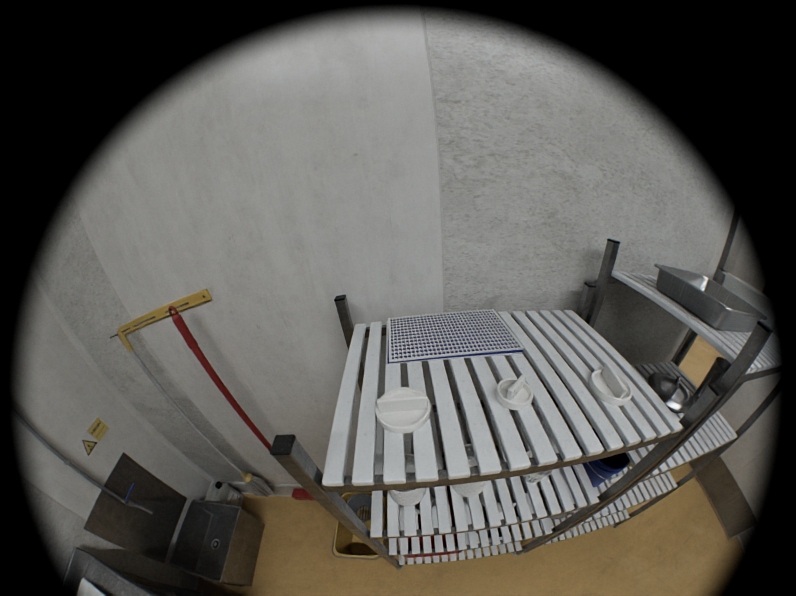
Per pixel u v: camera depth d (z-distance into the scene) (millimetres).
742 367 178
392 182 455
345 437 384
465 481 335
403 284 642
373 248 570
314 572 1253
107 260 456
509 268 600
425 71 266
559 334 547
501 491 618
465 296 666
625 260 535
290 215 494
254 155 376
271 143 363
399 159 417
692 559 756
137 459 988
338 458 356
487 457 327
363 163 421
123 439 913
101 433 773
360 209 499
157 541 971
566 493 573
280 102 296
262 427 1094
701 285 384
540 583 1040
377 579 1208
